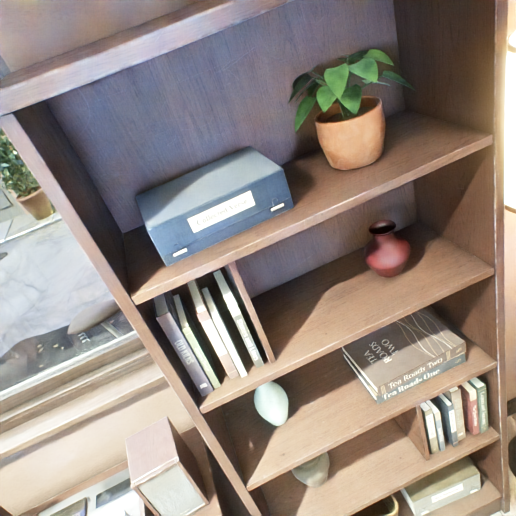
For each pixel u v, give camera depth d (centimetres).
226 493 140.8
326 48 96.2
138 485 104.4
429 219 119.8
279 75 95.9
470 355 123.7
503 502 159.1
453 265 107.0
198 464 127.5
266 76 95.2
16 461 125.7
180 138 95.8
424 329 127.0
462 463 158.0
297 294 116.4
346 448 149.0
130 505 115.2
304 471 134.8
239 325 92.6
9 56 82.2
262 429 125.2
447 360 120.5
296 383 134.4
